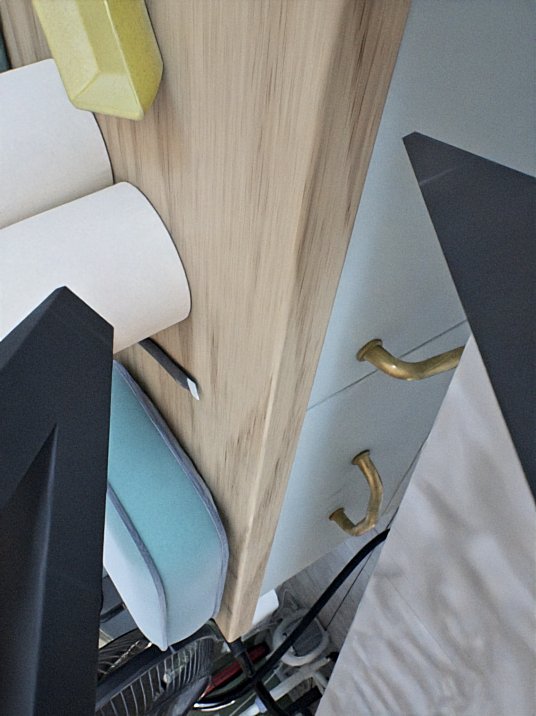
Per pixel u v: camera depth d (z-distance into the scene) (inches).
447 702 16.14
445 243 2.32
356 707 22.62
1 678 3.17
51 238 14.26
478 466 10.92
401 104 10.97
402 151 11.95
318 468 22.79
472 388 10.17
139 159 14.45
